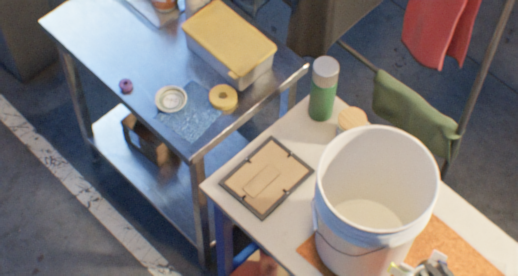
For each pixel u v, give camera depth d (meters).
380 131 2.285
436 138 3.058
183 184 3.343
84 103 3.272
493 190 3.570
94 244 3.428
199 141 2.623
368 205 2.561
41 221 3.477
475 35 3.986
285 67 2.767
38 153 3.639
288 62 2.778
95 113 3.745
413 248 2.498
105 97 3.788
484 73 2.658
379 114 3.232
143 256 3.403
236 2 3.121
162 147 3.295
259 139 2.687
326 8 2.799
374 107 3.227
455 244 2.506
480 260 2.480
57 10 2.879
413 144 2.265
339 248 2.296
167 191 3.327
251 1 3.034
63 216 3.490
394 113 3.149
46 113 3.743
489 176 3.604
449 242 2.509
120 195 3.541
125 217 3.490
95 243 3.430
